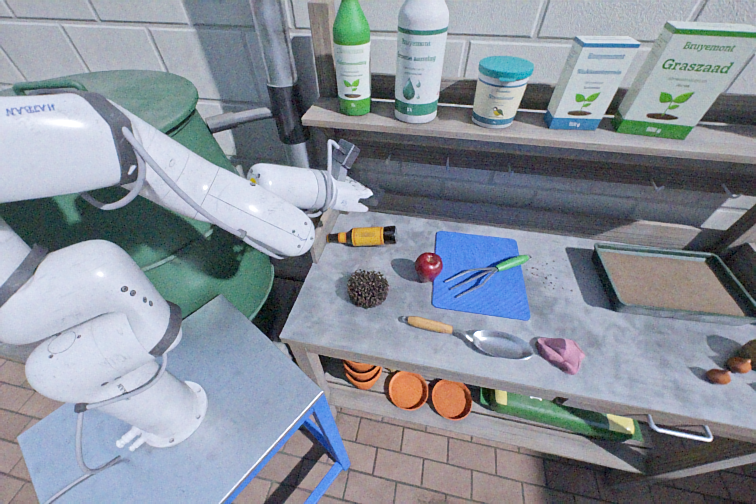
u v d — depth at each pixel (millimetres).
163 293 770
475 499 1251
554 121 680
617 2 654
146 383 502
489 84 639
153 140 370
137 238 666
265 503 1249
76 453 444
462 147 882
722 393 697
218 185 420
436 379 1309
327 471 1319
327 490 1275
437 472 1312
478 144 933
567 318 832
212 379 689
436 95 689
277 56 761
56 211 578
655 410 678
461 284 894
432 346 782
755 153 614
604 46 574
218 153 830
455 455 1353
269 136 1060
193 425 618
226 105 1009
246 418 634
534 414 1131
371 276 896
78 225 603
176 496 549
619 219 966
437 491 1271
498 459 1341
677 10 644
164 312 460
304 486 1285
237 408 648
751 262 875
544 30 711
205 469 576
